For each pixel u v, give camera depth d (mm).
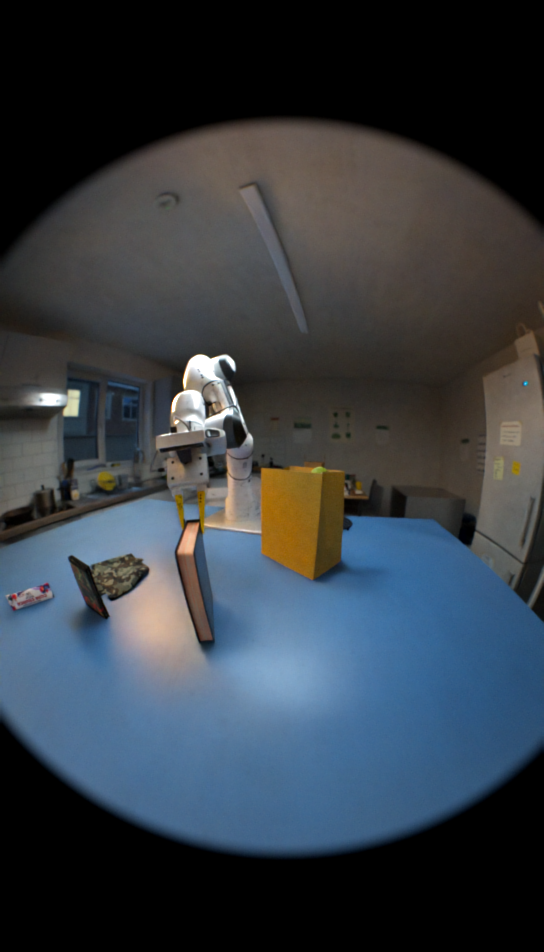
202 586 287
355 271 826
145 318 1144
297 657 274
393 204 244
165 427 2173
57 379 771
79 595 310
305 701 191
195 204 278
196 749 100
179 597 405
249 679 228
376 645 281
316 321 1517
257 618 367
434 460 2924
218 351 2080
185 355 2049
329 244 625
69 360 964
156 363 2074
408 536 734
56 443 1036
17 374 422
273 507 587
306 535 510
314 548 495
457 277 561
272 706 183
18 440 657
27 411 608
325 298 1169
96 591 275
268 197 308
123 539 660
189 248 576
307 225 496
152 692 167
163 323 1300
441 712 118
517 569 651
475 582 381
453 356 1612
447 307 898
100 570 422
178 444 333
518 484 733
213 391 574
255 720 159
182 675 214
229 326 1565
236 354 2215
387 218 347
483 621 251
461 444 2228
